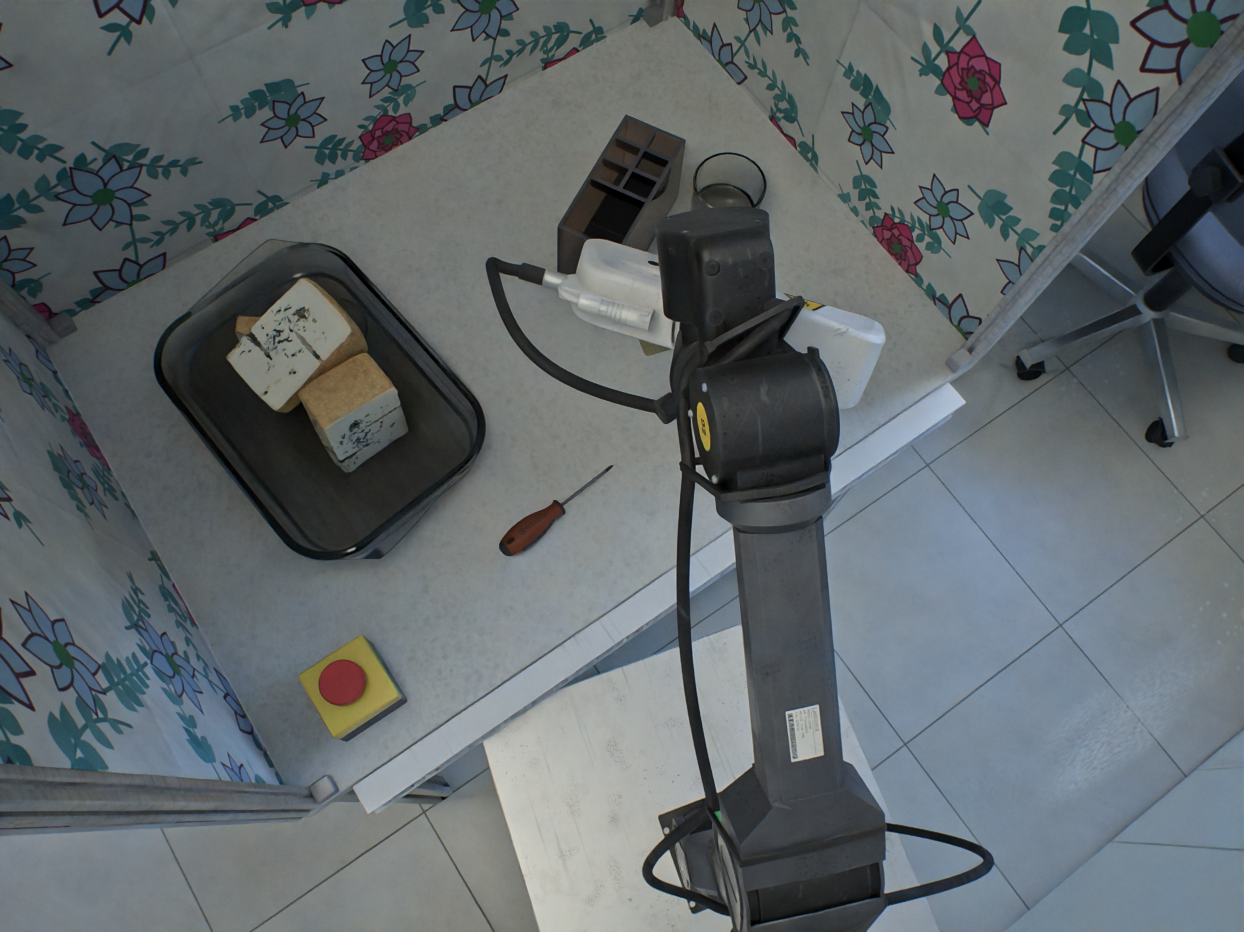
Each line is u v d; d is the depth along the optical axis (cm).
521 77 116.1
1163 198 163.9
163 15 81.8
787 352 46.6
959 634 184.4
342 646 88.0
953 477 195.3
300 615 94.1
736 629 100.3
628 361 104.4
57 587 64.9
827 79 102.3
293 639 93.3
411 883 166.9
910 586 187.3
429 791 144.5
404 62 102.7
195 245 106.5
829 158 109.7
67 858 166.7
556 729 96.4
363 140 108.7
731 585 186.4
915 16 86.7
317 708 85.9
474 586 95.5
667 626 183.4
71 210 92.7
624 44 119.2
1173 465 197.5
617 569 96.5
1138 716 180.0
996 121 85.3
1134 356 205.9
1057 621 185.8
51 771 44.4
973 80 85.0
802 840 50.3
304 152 104.8
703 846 75.4
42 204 90.1
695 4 115.8
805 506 43.7
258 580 95.1
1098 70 73.7
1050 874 170.2
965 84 86.1
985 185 90.8
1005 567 189.2
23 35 76.0
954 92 87.7
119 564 81.4
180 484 98.3
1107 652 184.0
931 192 97.9
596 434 101.4
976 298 101.0
